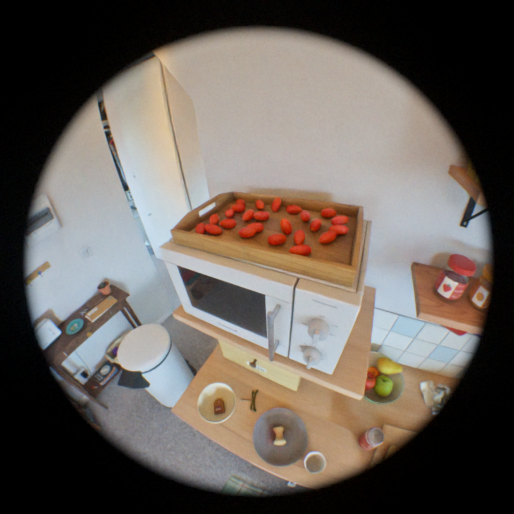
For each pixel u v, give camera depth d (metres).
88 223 1.328
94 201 1.328
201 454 1.256
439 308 0.451
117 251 1.584
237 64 0.510
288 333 0.434
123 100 1.668
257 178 0.695
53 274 1.176
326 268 0.339
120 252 1.610
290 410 0.736
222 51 0.501
